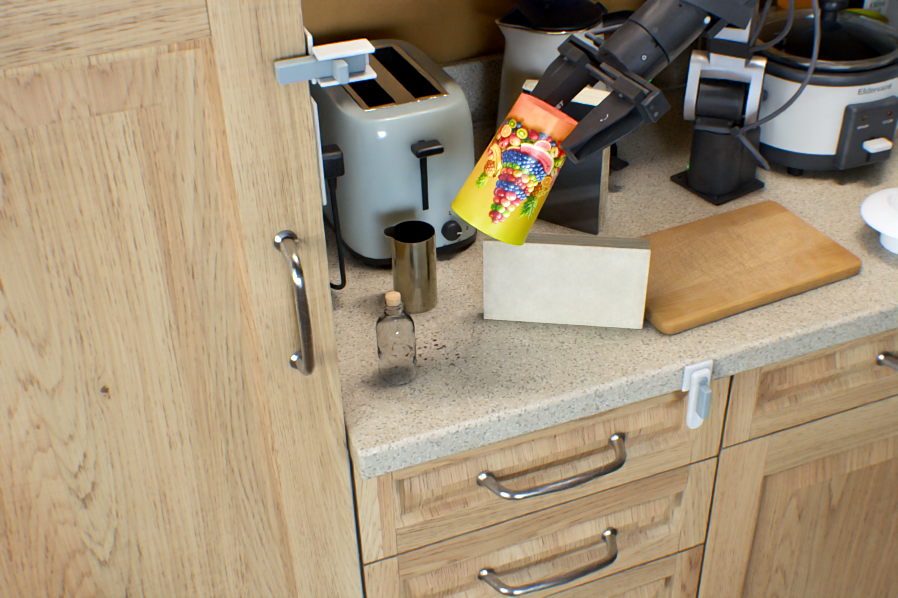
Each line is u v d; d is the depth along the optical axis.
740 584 1.484
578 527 1.298
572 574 1.259
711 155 1.407
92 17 0.774
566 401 1.113
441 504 1.188
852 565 1.571
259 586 1.144
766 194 1.444
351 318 1.229
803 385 1.310
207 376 0.975
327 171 1.124
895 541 1.580
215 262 0.922
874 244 1.338
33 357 0.900
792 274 1.258
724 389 1.253
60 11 0.764
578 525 1.297
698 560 1.416
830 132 1.430
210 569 1.102
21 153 0.807
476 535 1.226
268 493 1.086
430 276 1.215
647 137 1.587
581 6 1.403
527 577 1.304
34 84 0.791
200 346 0.956
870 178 1.475
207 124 0.857
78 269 0.874
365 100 1.356
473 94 1.599
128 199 0.858
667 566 1.397
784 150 1.463
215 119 0.854
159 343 0.939
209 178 0.881
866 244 1.339
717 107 1.374
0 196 0.819
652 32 1.012
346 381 1.137
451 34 1.558
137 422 0.973
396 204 1.262
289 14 0.826
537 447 1.195
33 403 0.923
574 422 1.187
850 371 1.330
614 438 1.220
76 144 0.819
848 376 1.341
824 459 1.416
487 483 1.170
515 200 1.019
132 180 0.851
